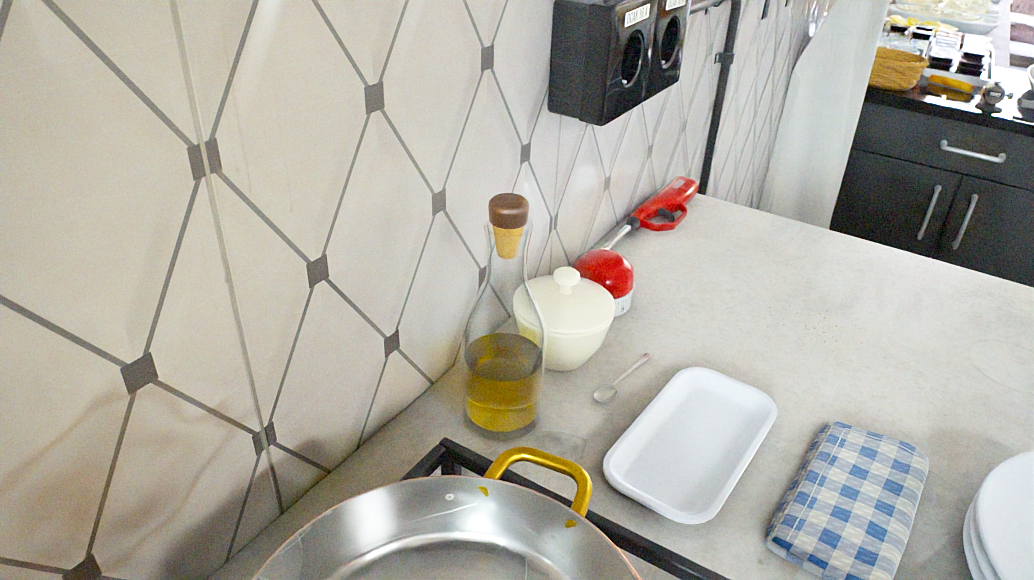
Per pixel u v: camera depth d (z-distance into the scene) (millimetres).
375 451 507
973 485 499
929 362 623
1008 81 1809
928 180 1694
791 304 695
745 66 1103
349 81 388
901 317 683
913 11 2402
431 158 476
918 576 433
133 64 281
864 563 421
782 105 1459
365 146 417
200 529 398
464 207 532
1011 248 1657
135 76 283
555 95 579
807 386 588
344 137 399
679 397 560
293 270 398
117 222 297
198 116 315
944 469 512
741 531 459
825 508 458
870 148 1735
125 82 281
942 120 1620
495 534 378
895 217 1774
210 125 322
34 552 310
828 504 461
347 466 494
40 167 263
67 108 264
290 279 398
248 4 318
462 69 474
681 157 963
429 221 498
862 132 1728
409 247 488
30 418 290
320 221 404
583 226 742
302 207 389
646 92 625
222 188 339
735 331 652
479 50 483
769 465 510
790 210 1642
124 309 313
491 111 521
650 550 390
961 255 1727
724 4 914
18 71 245
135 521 356
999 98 1555
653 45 604
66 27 254
